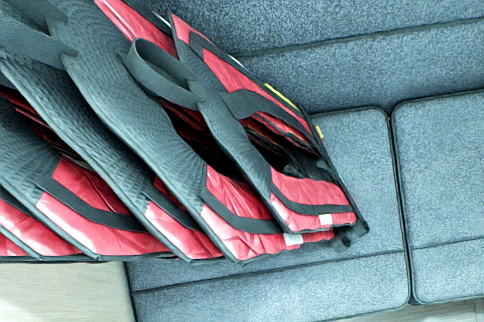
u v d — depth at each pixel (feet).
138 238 0.871
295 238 1.228
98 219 0.760
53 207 0.680
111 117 0.644
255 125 1.480
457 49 1.789
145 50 0.763
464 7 1.540
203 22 1.394
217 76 1.019
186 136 1.411
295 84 1.849
